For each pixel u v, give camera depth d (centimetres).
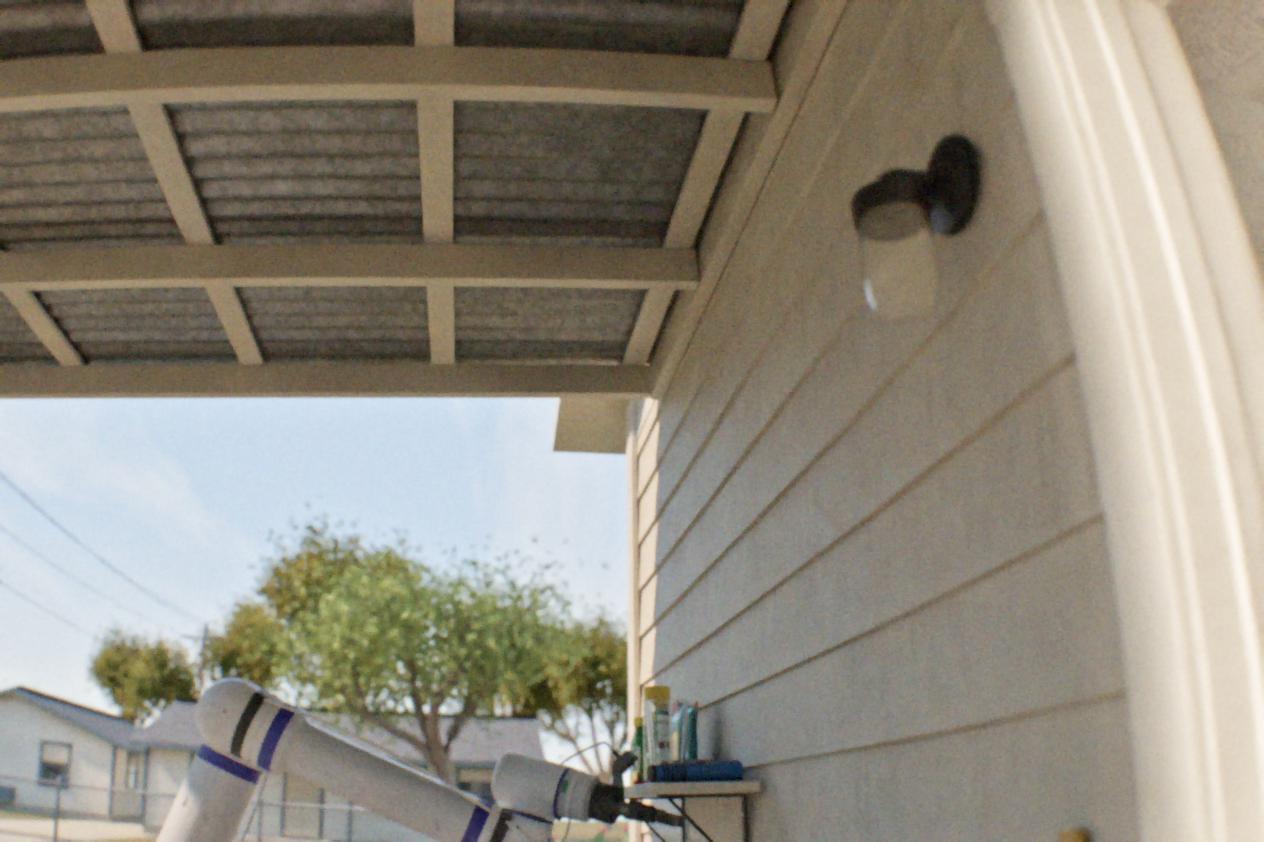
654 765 174.7
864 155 137.6
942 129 112.7
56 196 193.8
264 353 273.7
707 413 232.4
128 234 210.0
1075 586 82.9
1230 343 74.3
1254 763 61.3
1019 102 90.5
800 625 157.8
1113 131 81.1
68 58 151.9
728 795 177.9
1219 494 68.9
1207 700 62.9
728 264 217.2
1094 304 78.1
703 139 189.1
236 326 250.2
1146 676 68.2
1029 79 88.4
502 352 279.2
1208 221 78.9
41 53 153.7
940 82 114.0
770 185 188.6
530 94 161.2
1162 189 77.9
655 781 173.7
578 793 178.9
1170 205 77.4
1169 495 68.9
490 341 275.0
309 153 188.9
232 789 173.1
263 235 215.2
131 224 208.6
